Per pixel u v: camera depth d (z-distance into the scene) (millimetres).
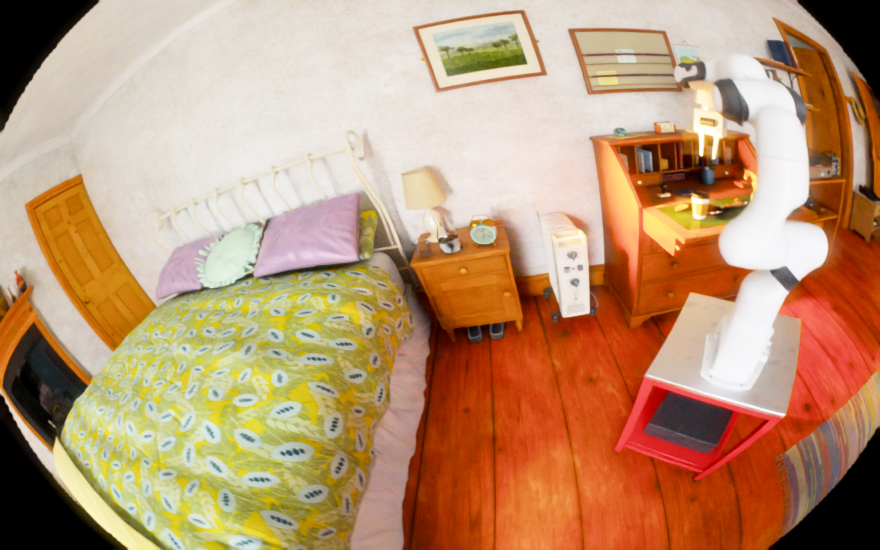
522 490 883
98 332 1590
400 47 1186
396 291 1363
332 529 466
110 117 1256
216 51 1120
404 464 1018
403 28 1124
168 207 1713
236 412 629
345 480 606
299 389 717
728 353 508
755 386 458
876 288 781
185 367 810
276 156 1523
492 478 961
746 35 822
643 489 732
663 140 1146
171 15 744
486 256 1396
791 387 398
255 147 1489
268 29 1079
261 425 605
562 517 731
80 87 744
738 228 429
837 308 948
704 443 651
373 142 1479
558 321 1700
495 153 1489
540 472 939
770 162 339
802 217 755
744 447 462
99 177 1541
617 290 1634
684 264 1263
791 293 1244
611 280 1713
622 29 1018
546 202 1625
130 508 245
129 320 1976
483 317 1608
